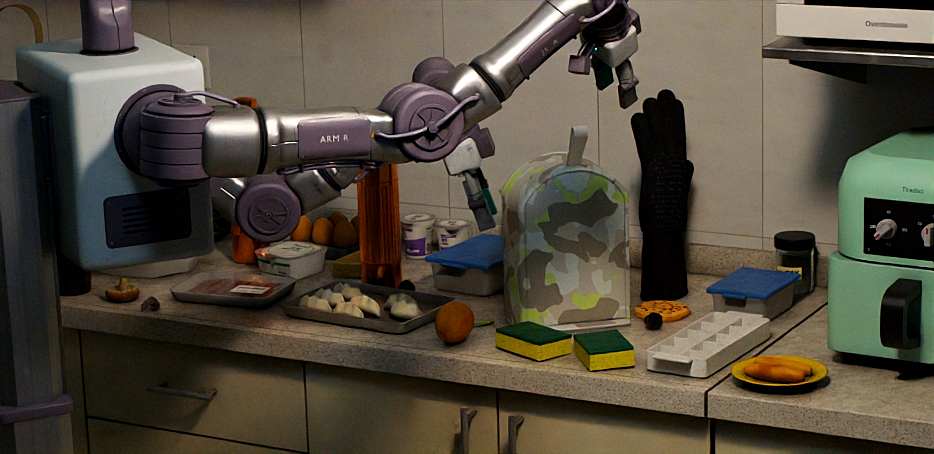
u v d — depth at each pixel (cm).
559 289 367.1
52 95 313.5
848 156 379.2
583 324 370.0
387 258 396.4
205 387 393.5
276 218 348.8
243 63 442.7
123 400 404.6
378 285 397.6
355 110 306.7
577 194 363.6
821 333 361.3
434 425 369.1
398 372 367.6
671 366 345.8
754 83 385.3
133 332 396.2
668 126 379.2
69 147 309.0
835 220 383.3
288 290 400.1
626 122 400.5
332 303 388.9
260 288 397.6
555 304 367.8
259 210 348.2
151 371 399.3
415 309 379.3
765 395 334.6
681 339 354.2
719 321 364.9
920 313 334.7
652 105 375.6
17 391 320.9
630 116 399.7
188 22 447.5
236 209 348.8
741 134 388.9
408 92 308.1
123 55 316.4
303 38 433.6
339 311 382.3
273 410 386.6
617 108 400.8
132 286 404.7
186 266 418.2
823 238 385.3
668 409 342.0
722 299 382.5
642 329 369.2
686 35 390.0
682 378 344.4
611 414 350.4
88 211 309.9
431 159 308.1
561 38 311.8
